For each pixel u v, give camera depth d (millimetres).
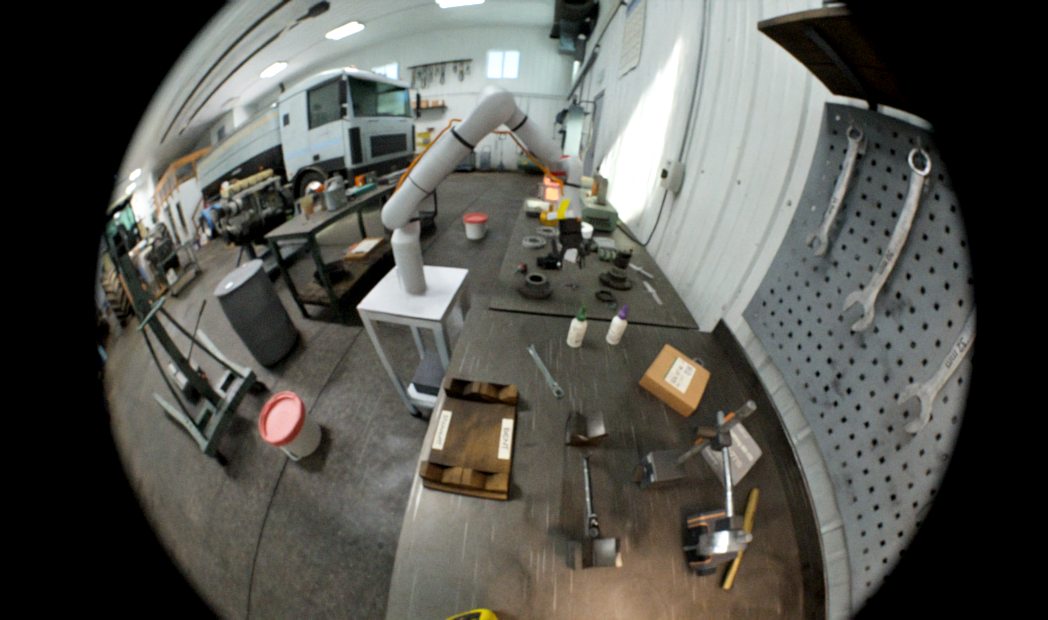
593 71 2705
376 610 421
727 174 613
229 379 890
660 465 307
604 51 1963
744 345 560
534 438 390
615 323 548
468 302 1025
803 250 325
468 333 567
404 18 3180
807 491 213
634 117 1393
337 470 904
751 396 455
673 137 925
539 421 416
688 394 435
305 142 2645
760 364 478
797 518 204
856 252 191
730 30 319
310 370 1331
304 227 1215
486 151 7384
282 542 475
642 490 322
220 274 2128
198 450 500
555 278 869
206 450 466
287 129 2366
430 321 738
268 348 1184
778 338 398
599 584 207
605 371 516
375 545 678
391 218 613
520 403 441
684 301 907
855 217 179
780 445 328
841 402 207
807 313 319
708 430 235
